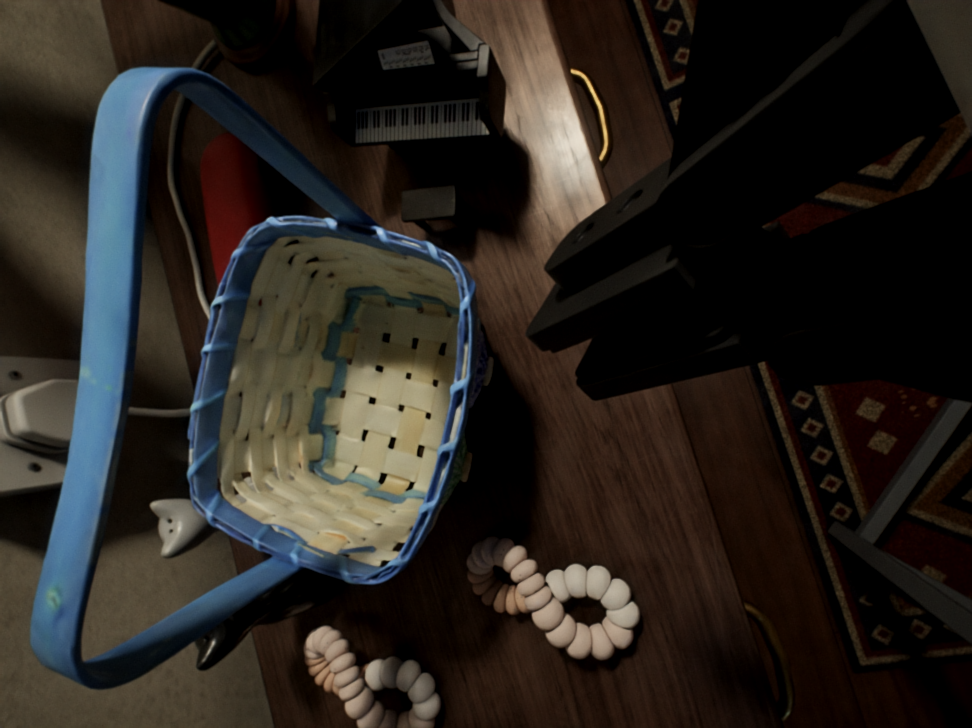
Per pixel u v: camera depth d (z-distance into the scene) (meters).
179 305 0.443
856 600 0.953
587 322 0.088
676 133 0.063
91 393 0.148
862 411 0.947
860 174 0.944
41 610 0.148
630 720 0.321
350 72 0.294
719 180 0.060
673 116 1.050
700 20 0.053
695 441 1.047
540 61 0.336
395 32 0.299
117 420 0.146
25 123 0.400
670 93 1.051
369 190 0.379
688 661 0.310
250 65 0.406
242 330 0.288
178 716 0.374
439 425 0.356
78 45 0.468
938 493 0.911
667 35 1.052
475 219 0.352
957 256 0.073
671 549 0.312
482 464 0.352
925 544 0.918
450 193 0.320
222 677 0.415
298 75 0.399
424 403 0.363
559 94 0.332
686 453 0.309
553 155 0.333
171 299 0.480
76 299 0.396
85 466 0.148
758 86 0.055
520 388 0.342
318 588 0.365
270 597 0.340
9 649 0.298
